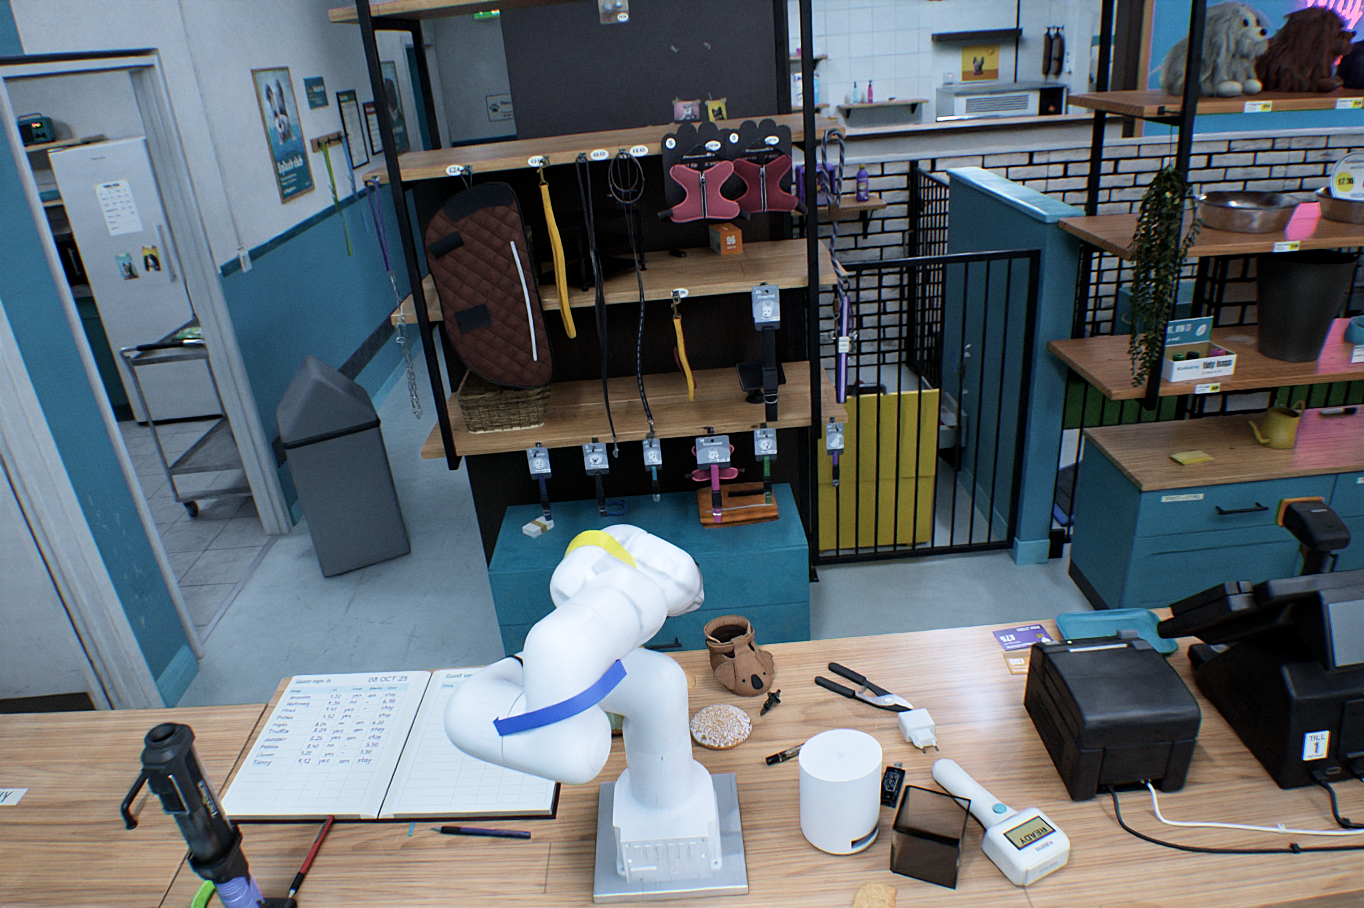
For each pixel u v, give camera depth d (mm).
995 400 3332
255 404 3775
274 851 1166
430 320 2291
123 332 5172
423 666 3029
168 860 1161
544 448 2407
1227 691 1196
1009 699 1308
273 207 4081
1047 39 7326
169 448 5088
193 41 3405
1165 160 4703
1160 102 2124
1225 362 2400
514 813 1191
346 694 1441
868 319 5098
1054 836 1024
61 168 4746
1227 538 2645
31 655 2642
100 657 2717
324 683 1472
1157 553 2675
